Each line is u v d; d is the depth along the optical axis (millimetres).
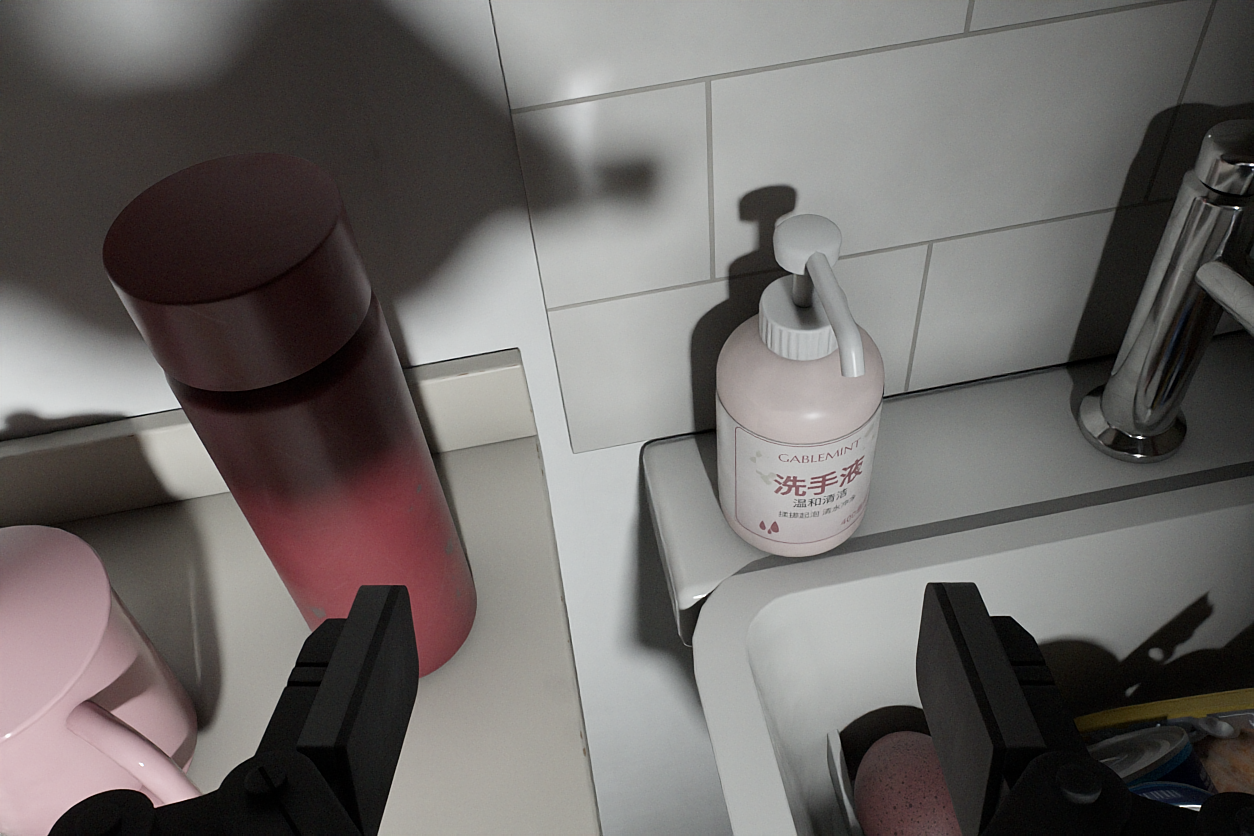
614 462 565
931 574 491
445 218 434
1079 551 497
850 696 533
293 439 320
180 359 297
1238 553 514
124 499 503
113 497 501
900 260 485
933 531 500
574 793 401
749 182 439
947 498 512
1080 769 128
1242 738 493
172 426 476
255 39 367
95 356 455
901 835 489
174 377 308
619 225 444
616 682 738
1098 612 524
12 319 434
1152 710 515
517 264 457
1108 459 519
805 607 491
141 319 291
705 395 529
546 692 429
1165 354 473
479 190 427
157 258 292
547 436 541
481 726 422
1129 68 429
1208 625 543
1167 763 459
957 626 156
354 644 156
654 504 532
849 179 446
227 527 499
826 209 456
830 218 460
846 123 426
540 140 408
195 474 499
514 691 431
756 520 479
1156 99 443
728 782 429
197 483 504
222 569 483
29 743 338
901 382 547
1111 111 443
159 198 310
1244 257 426
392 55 379
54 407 472
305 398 312
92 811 127
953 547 493
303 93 384
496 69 390
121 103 375
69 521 509
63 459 478
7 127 375
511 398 497
